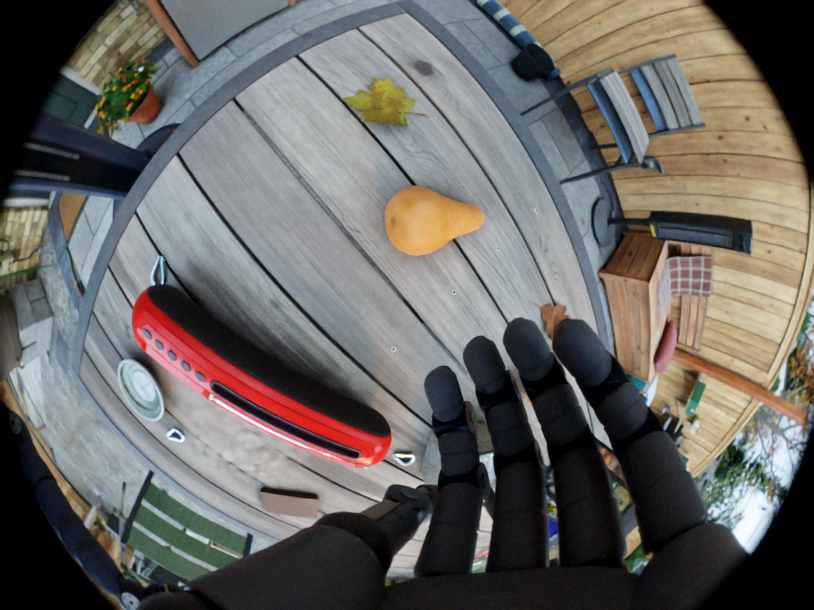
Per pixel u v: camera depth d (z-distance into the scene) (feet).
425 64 0.708
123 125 1.245
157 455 0.688
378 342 0.928
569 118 3.653
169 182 0.538
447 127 0.809
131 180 1.118
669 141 2.143
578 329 0.165
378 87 0.689
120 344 0.559
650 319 3.776
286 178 0.698
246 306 0.751
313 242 0.779
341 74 0.640
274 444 0.892
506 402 0.256
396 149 0.781
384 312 0.909
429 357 1.008
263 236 0.721
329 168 0.733
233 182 0.639
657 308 3.802
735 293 2.034
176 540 0.795
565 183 3.926
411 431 1.076
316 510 0.999
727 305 2.389
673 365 5.267
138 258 0.549
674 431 5.399
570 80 3.083
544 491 0.171
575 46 2.234
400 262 0.883
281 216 0.725
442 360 1.031
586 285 1.242
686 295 3.646
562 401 0.201
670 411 6.146
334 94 0.683
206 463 0.799
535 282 1.095
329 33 0.556
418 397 1.040
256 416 0.588
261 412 0.616
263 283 0.755
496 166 0.903
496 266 1.007
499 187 0.929
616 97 1.865
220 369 0.549
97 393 0.495
